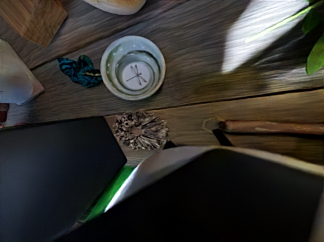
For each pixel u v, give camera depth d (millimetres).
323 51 70
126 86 117
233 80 96
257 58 86
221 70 95
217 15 81
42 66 144
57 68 140
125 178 166
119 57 102
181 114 124
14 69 138
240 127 88
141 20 95
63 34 117
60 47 125
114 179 168
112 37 106
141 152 171
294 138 105
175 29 91
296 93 89
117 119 123
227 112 110
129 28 99
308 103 90
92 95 145
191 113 120
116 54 98
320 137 99
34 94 166
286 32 76
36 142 75
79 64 123
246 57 87
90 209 177
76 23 109
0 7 99
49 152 81
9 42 140
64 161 89
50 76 149
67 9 105
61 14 104
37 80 156
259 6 74
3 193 57
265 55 84
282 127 81
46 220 70
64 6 104
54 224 73
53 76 147
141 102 130
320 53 71
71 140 99
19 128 69
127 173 177
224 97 104
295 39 76
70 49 123
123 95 112
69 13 106
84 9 101
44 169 76
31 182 68
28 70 150
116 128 128
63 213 80
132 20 95
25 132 71
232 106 106
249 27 79
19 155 66
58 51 128
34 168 71
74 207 88
